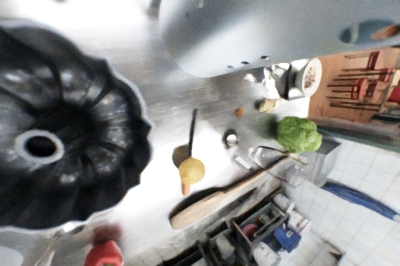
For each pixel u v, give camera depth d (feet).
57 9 0.522
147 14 0.684
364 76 10.294
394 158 3.734
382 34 9.635
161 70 0.816
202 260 5.307
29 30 0.346
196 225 5.704
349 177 4.993
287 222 6.936
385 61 12.410
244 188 1.698
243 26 0.329
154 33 0.731
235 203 6.590
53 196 0.636
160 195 1.118
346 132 4.894
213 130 1.159
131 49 0.706
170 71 0.842
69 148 0.501
